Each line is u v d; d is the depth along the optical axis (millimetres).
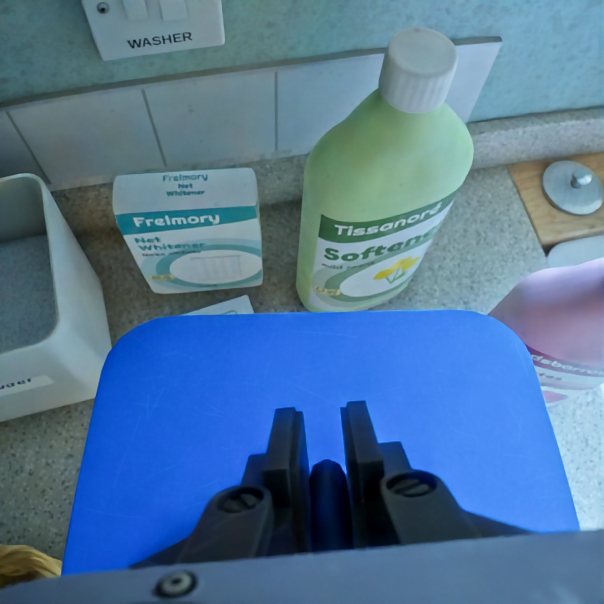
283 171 496
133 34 345
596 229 545
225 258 445
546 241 542
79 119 404
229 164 484
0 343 380
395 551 67
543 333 323
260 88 415
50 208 365
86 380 407
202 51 380
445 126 303
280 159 490
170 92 399
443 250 527
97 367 409
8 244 422
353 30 390
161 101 406
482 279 516
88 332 392
